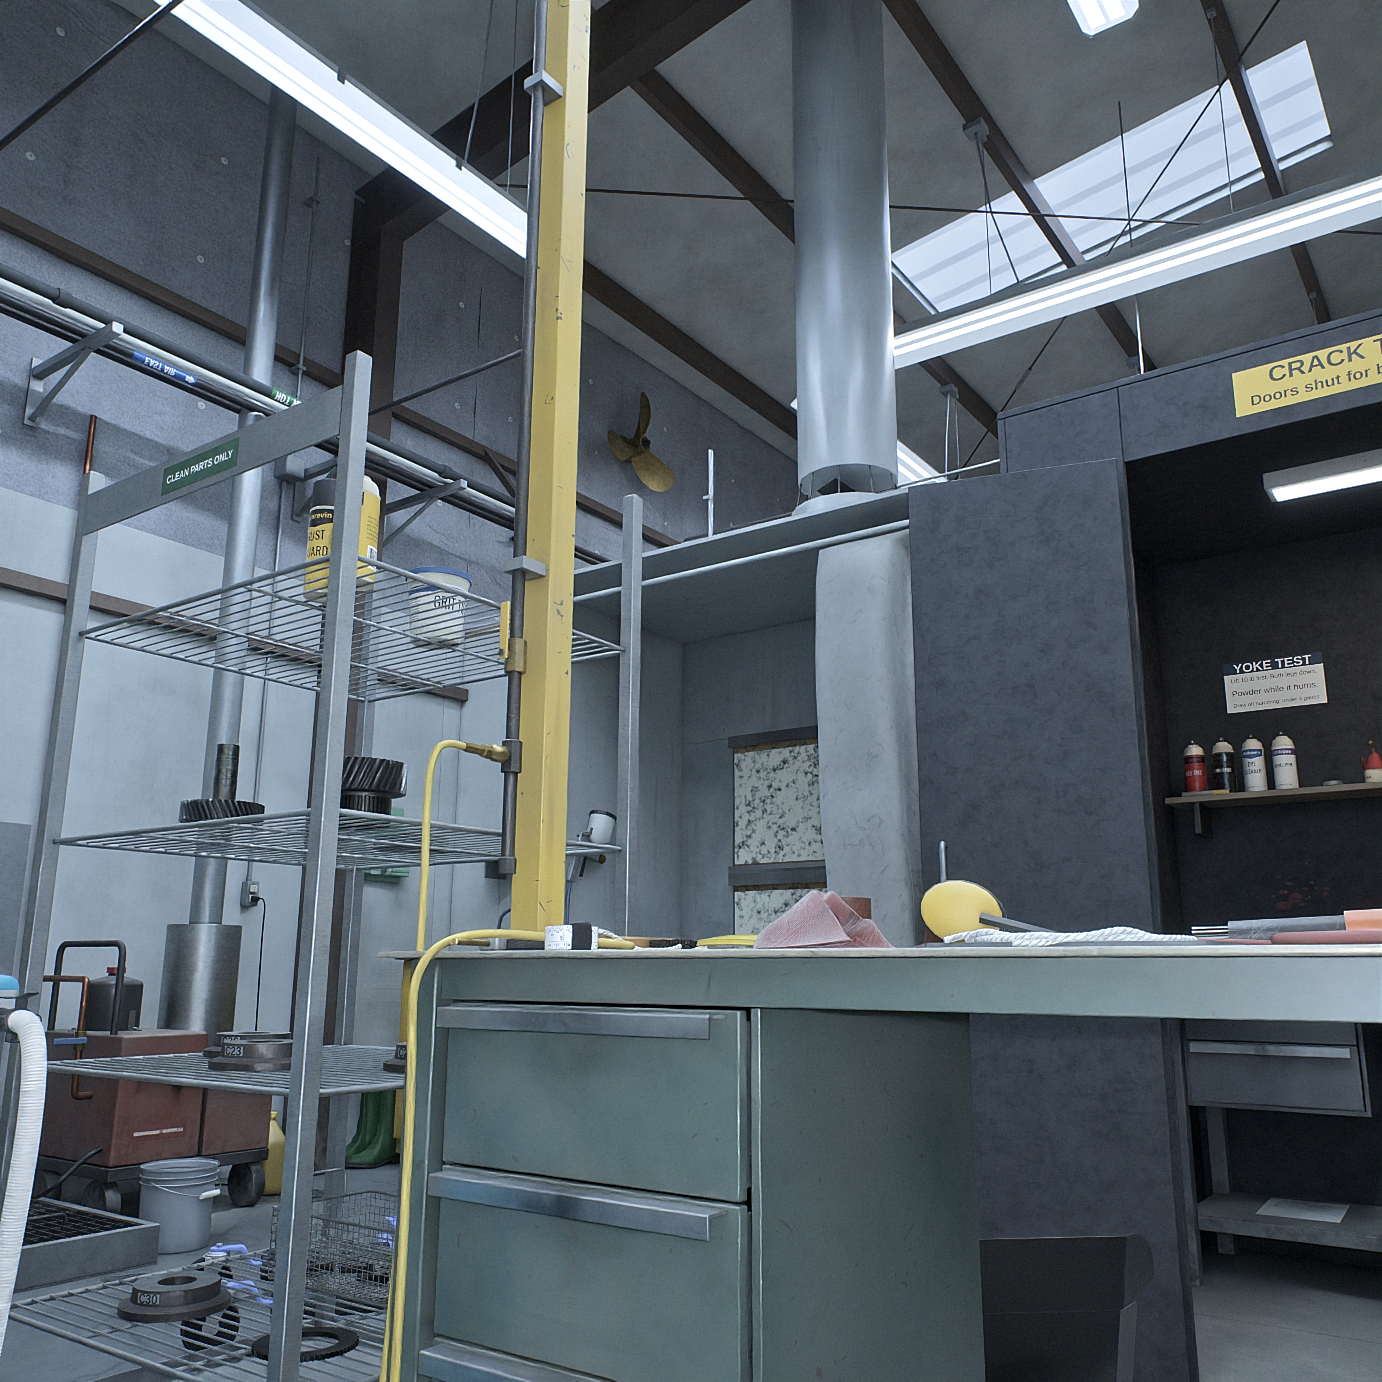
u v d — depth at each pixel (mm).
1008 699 2792
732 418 8860
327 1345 2350
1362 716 3730
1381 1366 2580
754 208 6719
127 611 4717
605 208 6589
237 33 3701
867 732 3323
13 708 4361
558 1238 1302
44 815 2071
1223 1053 3315
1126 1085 2532
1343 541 3855
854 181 4810
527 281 1988
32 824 4365
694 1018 1210
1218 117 6542
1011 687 2795
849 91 4900
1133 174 6907
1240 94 6076
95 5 5001
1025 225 7236
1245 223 5232
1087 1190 2516
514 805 1795
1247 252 5359
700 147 6019
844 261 4729
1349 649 3786
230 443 1933
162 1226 3541
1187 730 4032
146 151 5102
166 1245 3533
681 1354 1186
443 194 4465
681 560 4000
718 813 4744
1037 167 6651
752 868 4561
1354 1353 2667
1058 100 6190
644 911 4579
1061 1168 2543
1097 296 5733
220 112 5442
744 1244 1178
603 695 4537
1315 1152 3589
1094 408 2929
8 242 4565
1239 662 3973
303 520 5540
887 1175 1407
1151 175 6931
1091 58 5946
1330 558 3868
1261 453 3269
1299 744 3821
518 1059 1383
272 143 5225
